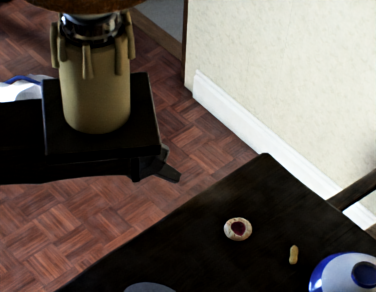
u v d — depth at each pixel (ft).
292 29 7.902
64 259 8.301
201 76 9.605
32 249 8.369
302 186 5.834
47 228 8.552
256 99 8.970
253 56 8.628
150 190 8.948
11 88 4.756
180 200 8.870
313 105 8.209
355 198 6.087
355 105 7.701
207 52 9.308
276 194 5.774
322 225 5.607
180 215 5.614
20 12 10.908
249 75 8.856
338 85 7.757
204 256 5.394
